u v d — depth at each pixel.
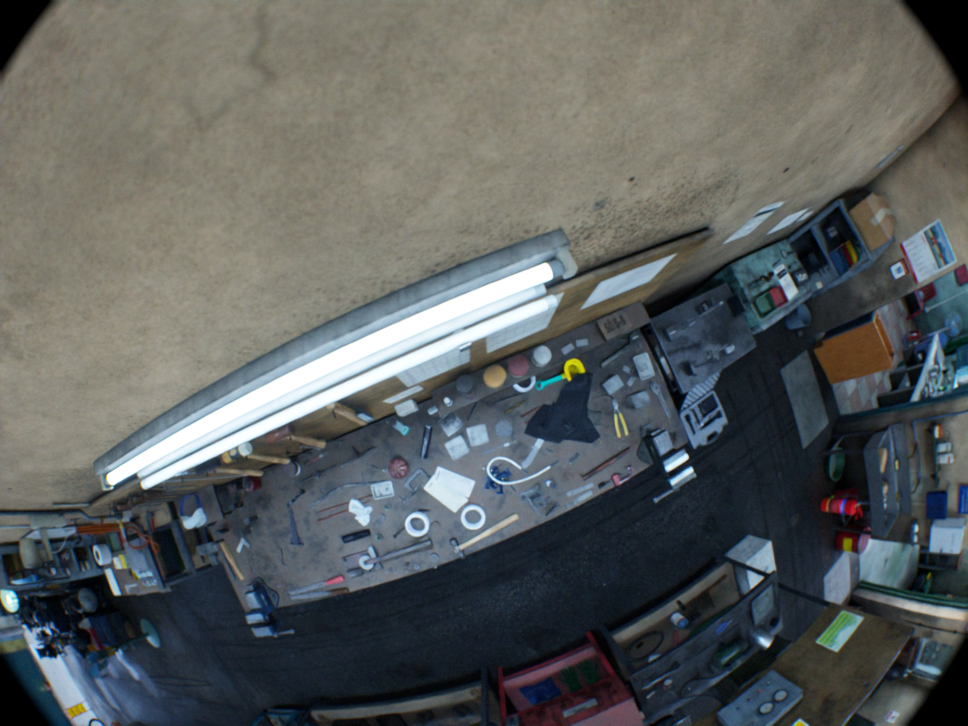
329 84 0.192
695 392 2.187
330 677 1.955
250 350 0.508
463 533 1.452
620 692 1.257
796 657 0.979
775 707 0.709
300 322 0.512
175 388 0.473
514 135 0.330
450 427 1.542
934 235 0.712
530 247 0.575
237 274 0.338
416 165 0.323
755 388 2.418
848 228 1.468
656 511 2.247
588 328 1.368
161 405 0.493
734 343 1.575
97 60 0.053
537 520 1.460
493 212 0.465
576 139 0.366
